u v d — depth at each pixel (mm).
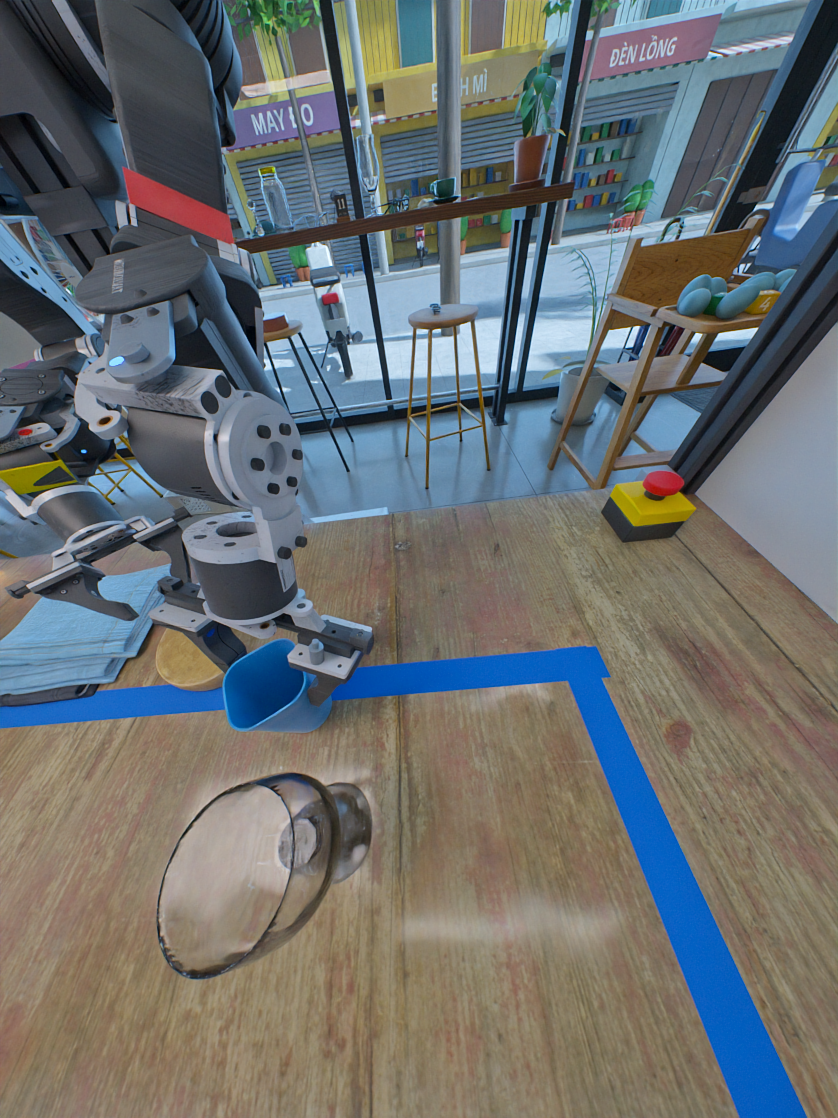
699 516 415
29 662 345
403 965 195
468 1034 176
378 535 465
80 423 350
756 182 1493
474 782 253
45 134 242
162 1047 185
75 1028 194
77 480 333
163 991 200
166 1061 182
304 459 2083
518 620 345
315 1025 184
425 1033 178
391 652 337
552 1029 174
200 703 324
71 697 335
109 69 188
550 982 185
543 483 1612
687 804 229
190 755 292
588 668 301
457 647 332
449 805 245
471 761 263
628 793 237
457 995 185
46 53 217
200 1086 175
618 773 246
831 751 240
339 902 217
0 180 288
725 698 271
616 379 1102
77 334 384
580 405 1858
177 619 204
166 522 339
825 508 302
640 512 361
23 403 302
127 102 194
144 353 105
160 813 264
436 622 355
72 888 238
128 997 200
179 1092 175
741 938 187
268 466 147
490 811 240
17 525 1949
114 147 256
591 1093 161
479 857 223
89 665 346
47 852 255
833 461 293
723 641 304
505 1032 175
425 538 449
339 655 191
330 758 276
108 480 2215
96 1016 196
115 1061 184
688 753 249
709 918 193
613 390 2121
